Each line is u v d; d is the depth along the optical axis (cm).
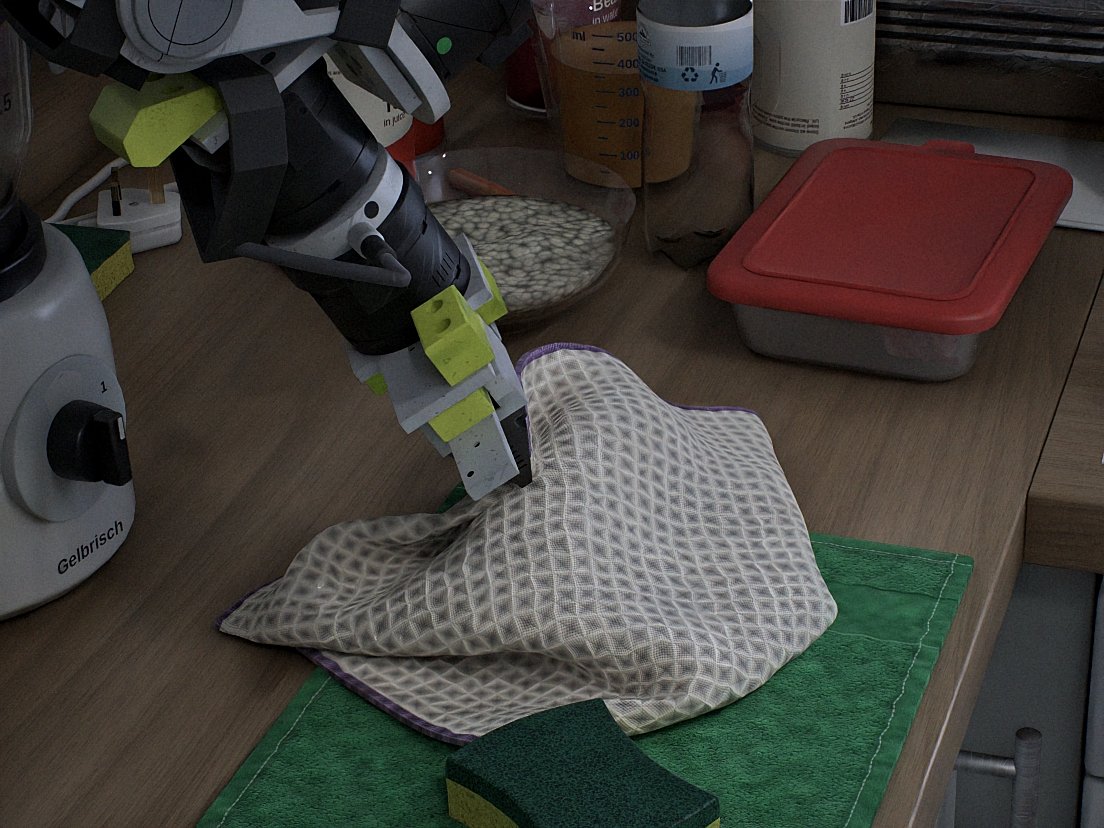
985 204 138.1
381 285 100.0
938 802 105.8
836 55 153.6
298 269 100.9
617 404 115.6
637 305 139.7
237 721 106.9
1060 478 122.3
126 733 106.4
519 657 108.7
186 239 148.8
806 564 112.1
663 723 103.6
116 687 109.4
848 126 156.1
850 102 155.5
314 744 104.6
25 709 108.1
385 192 100.0
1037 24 156.4
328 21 94.5
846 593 113.3
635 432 114.3
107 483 111.4
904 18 159.4
